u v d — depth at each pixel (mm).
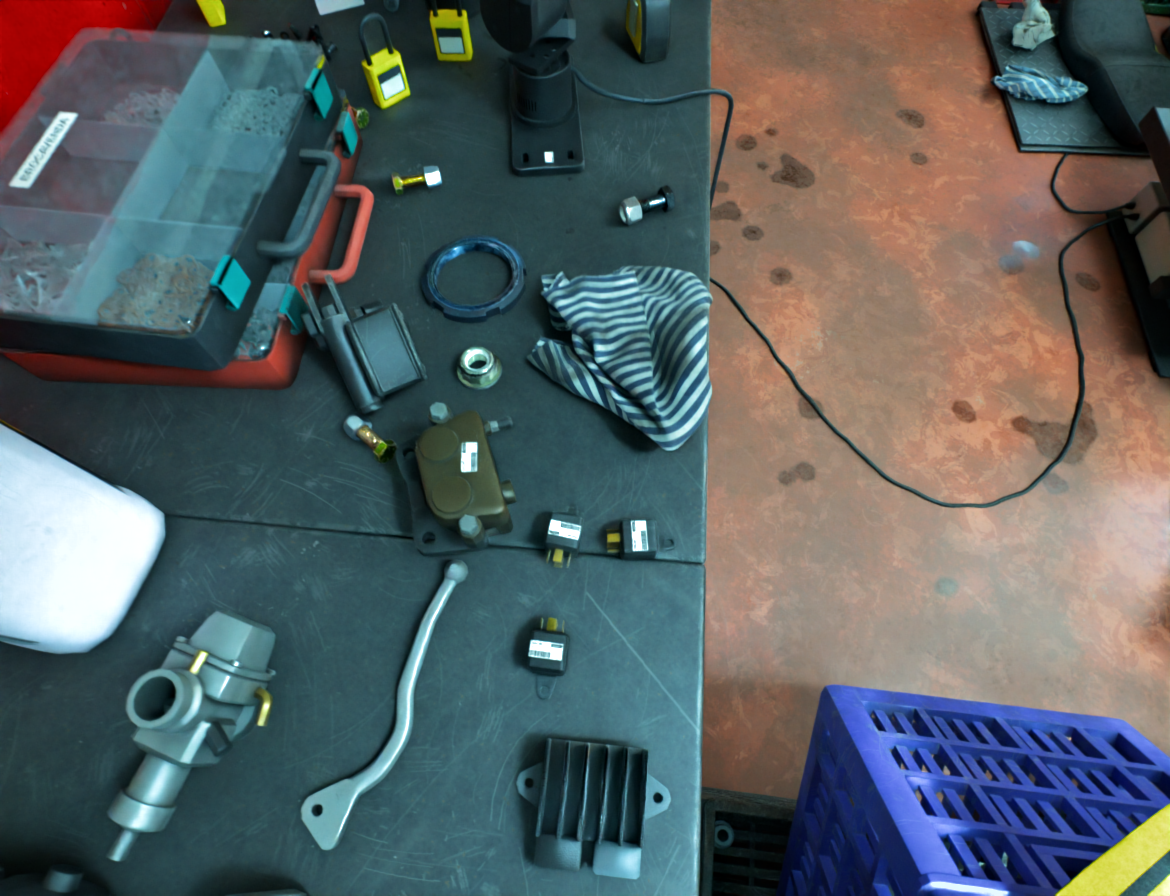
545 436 548
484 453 470
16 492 380
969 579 1352
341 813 425
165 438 555
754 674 1284
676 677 466
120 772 447
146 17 780
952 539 1388
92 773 447
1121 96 1804
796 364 1577
